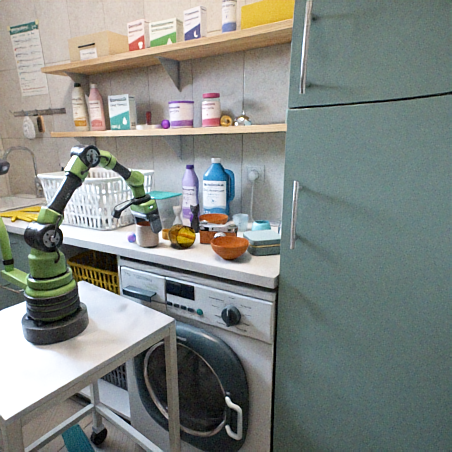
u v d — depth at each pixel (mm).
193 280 1142
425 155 739
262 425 1144
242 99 1510
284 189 914
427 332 821
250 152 1549
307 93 828
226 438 1176
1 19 2206
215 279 1109
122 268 1311
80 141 1958
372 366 909
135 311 1135
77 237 1414
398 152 762
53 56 2054
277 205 1542
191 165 1602
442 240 761
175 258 1146
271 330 1028
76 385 847
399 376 880
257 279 998
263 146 1510
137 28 1562
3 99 2409
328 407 1006
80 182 1021
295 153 877
